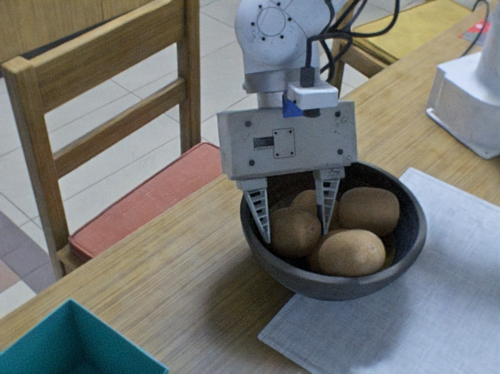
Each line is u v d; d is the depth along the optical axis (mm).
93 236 1143
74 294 705
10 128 2147
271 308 701
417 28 1746
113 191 1939
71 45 989
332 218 717
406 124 963
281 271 630
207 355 655
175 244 766
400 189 720
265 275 736
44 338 572
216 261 748
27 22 2249
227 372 641
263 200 670
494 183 870
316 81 595
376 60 1700
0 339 659
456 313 705
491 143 918
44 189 1066
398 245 703
